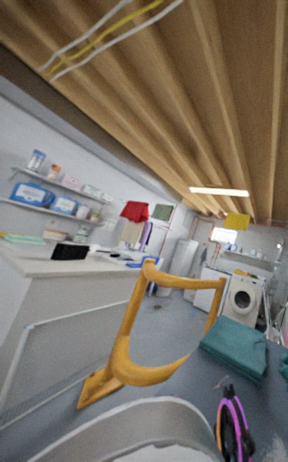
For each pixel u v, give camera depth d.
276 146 0.941
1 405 0.553
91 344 0.878
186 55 0.690
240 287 1.930
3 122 0.978
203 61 0.695
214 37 0.566
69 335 0.761
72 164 1.330
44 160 1.175
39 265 0.665
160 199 2.370
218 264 3.054
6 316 0.601
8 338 0.571
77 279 0.738
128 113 1.071
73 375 0.813
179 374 0.380
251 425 0.306
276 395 0.395
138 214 1.552
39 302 0.629
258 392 0.389
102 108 1.137
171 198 2.175
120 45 0.719
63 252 0.800
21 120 1.039
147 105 0.920
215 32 0.565
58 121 1.029
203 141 1.100
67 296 0.715
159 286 2.196
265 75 0.686
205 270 2.217
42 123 1.126
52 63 0.875
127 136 1.347
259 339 0.620
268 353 0.575
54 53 0.715
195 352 0.475
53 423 0.611
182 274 2.805
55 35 0.704
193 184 2.009
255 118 0.903
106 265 0.946
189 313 1.921
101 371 0.854
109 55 0.699
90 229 1.572
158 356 1.097
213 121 1.001
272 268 2.653
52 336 0.696
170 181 1.964
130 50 0.728
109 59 0.703
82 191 1.380
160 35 0.637
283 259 2.622
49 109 0.933
